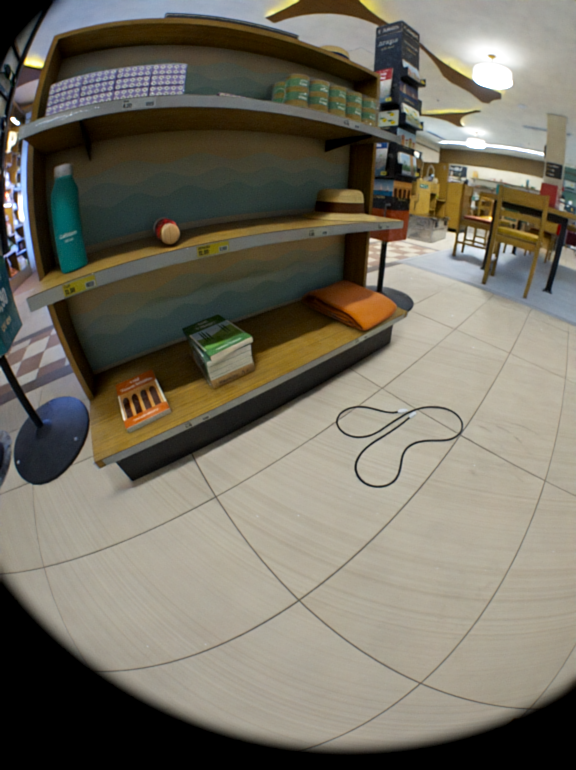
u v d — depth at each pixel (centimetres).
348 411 78.9
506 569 32.8
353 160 99.2
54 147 24.5
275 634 22.4
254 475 56.2
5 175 89.2
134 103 26.4
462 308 153.9
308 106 62.3
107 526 31.1
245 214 79.3
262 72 58.6
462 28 155.9
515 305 165.7
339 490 54.9
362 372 96.5
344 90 64.4
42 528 17.7
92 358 54.7
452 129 623.7
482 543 40.2
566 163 582.9
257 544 40.3
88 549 22.7
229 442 64.0
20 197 151.0
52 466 34.6
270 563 36.8
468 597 28.9
